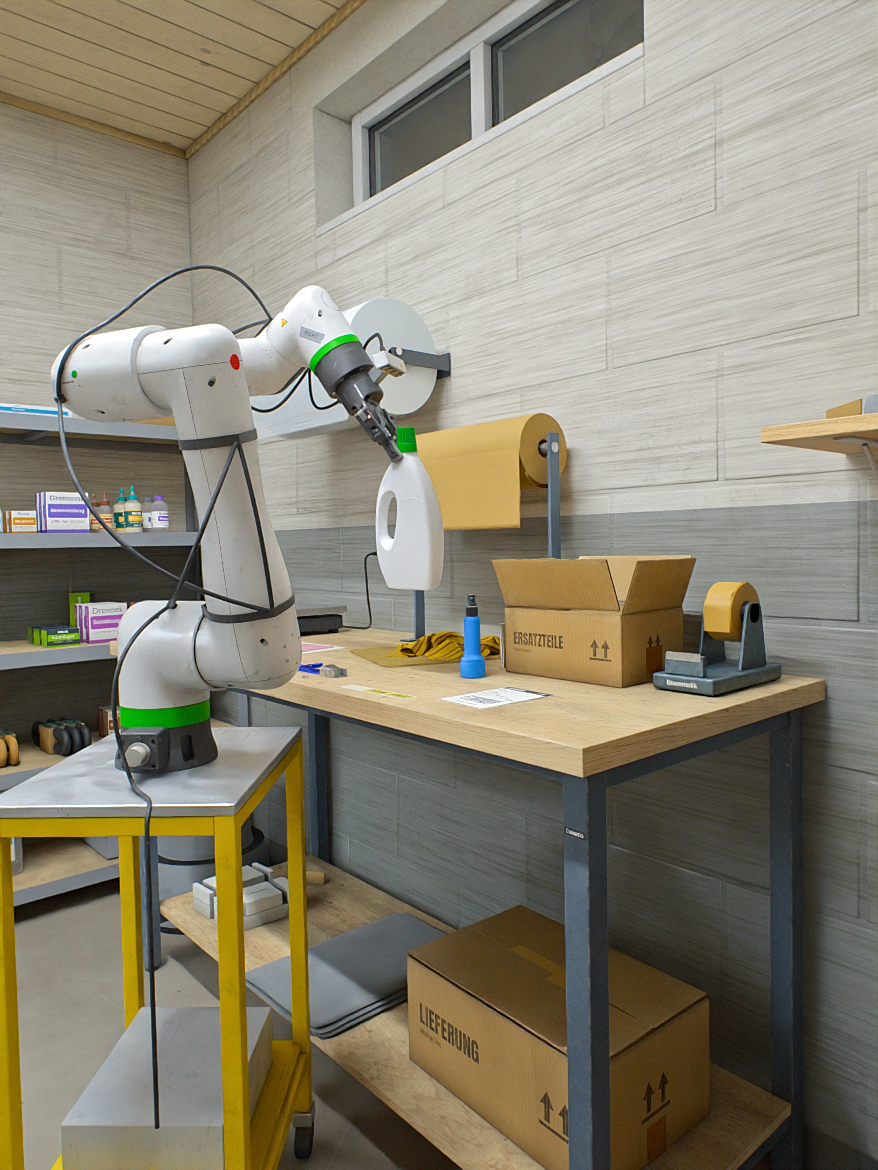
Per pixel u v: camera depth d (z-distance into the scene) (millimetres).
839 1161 1384
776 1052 1397
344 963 1838
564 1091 1206
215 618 1132
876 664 1307
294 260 2594
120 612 2670
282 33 2436
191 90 2729
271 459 2757
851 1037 1361
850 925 1355
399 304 1957
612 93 1648
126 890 1489
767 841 1460
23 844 2805
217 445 1062
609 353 1682
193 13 2337
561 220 1761
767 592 1441
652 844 1647
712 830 1543
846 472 1332
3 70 2594
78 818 1059
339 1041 1577
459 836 2098
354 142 2532
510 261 1880
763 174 1416
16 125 2756
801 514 1389
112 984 2115
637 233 1616
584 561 1317
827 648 1365
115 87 2703
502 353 1912
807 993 1415
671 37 1541
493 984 1388
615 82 1641
